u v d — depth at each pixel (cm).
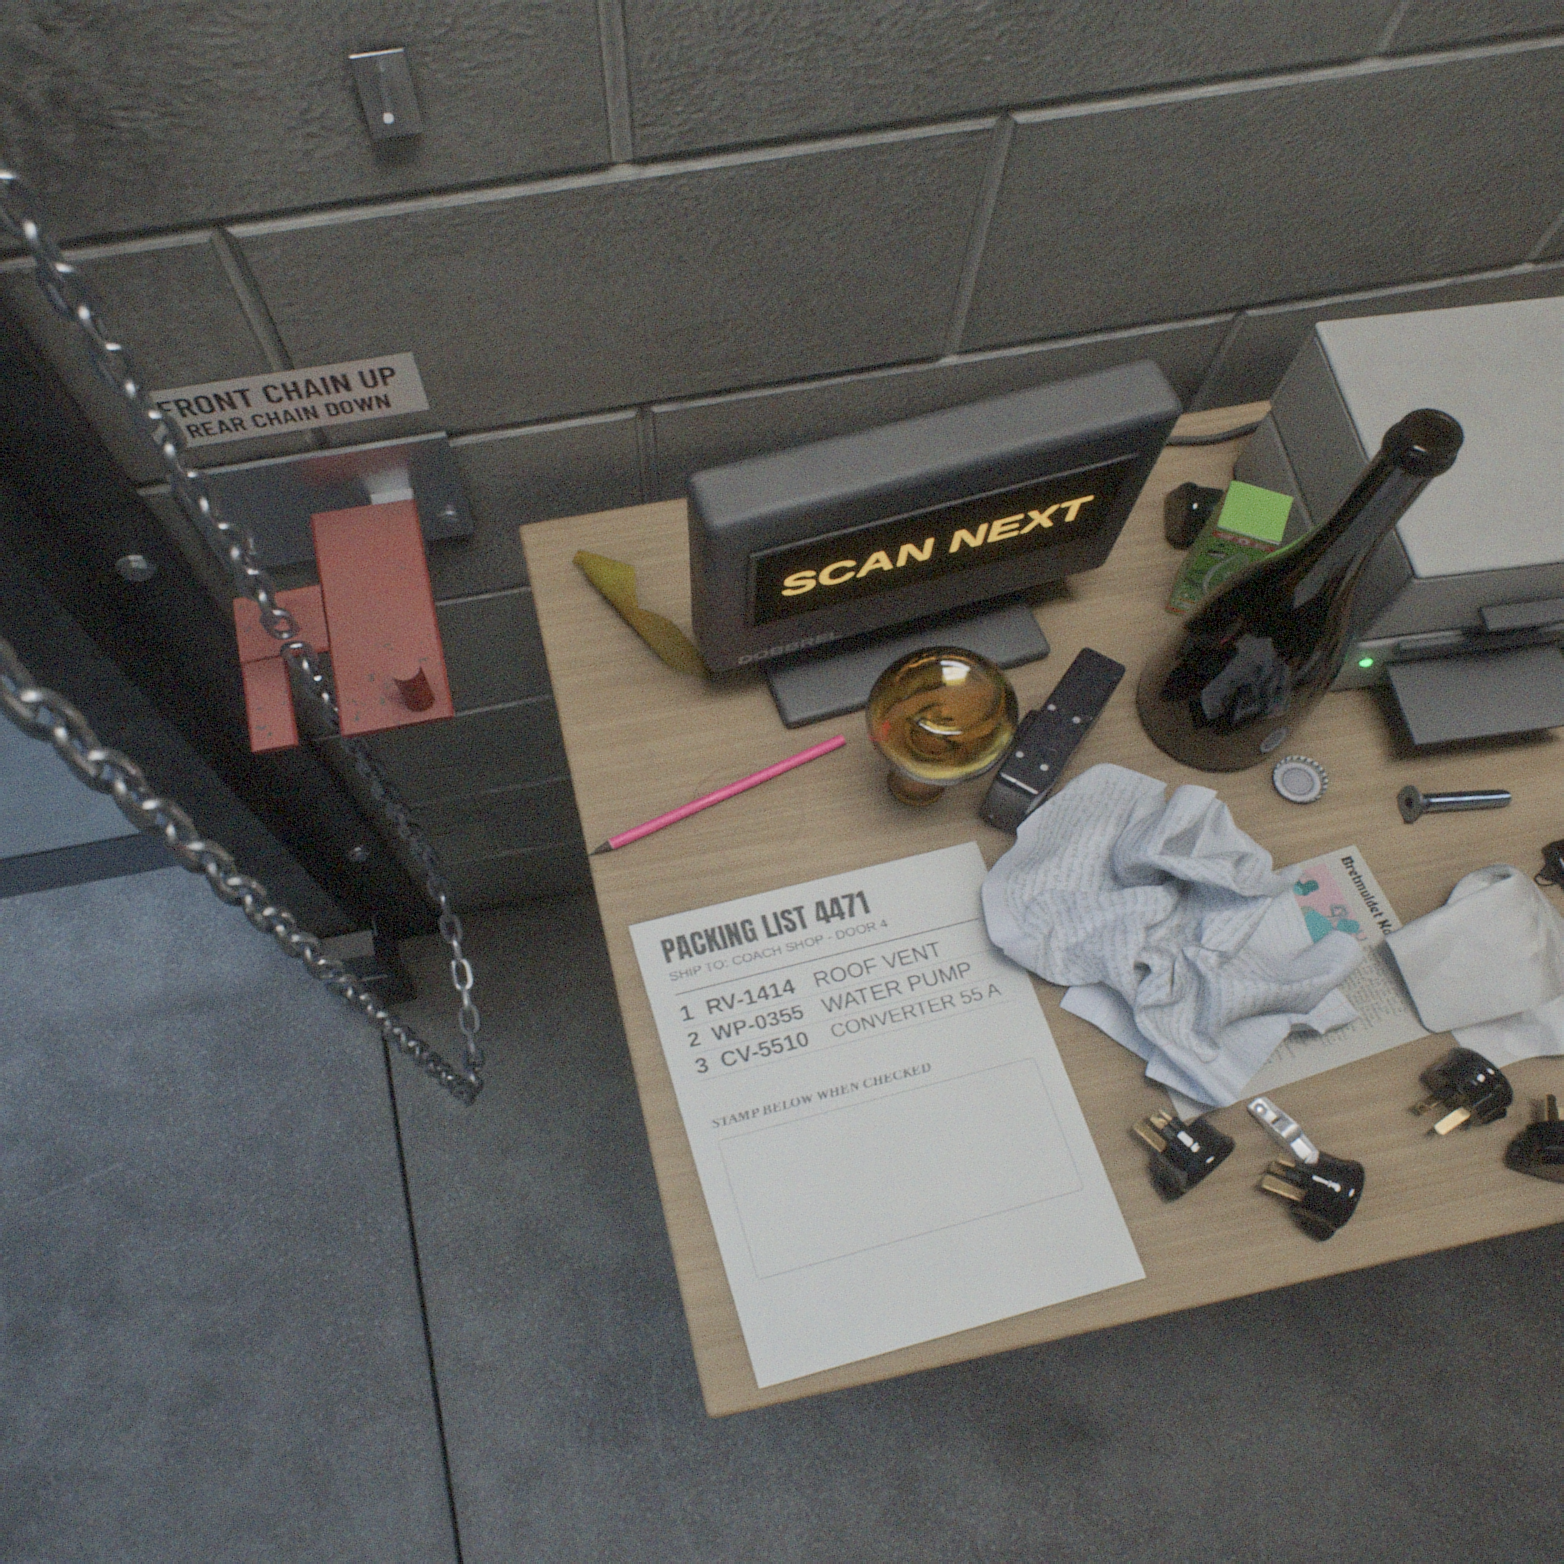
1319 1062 81.9
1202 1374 162.7
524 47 64.6
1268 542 83.4
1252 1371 162.9
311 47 62.3
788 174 75.2
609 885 85.4
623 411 91.7
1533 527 78.3
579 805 87.6
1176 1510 157.1
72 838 186.1
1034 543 81.5
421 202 72.0
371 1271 165.5
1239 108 77.6
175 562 93.3
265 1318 163.3
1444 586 78.7
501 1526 155.3
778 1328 75.6
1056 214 82.5
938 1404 160.9
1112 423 73.0
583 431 92.3
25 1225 166.9
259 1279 165.0
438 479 92.9
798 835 86.9
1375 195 87.0
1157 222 85.1
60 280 53.2
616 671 91.2
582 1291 165.0
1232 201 84.8
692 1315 76.0
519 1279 165.5
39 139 63.7
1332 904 85.7
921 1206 78.2
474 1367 161.6
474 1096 114.9
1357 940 84.8
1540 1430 161.0
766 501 70.5
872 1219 77.8
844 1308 76.0
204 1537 154.4
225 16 60.1
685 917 84.5
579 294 80.4
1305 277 93.4
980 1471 158.3
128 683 96.8
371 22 61.8
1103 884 85.5
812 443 72.1
